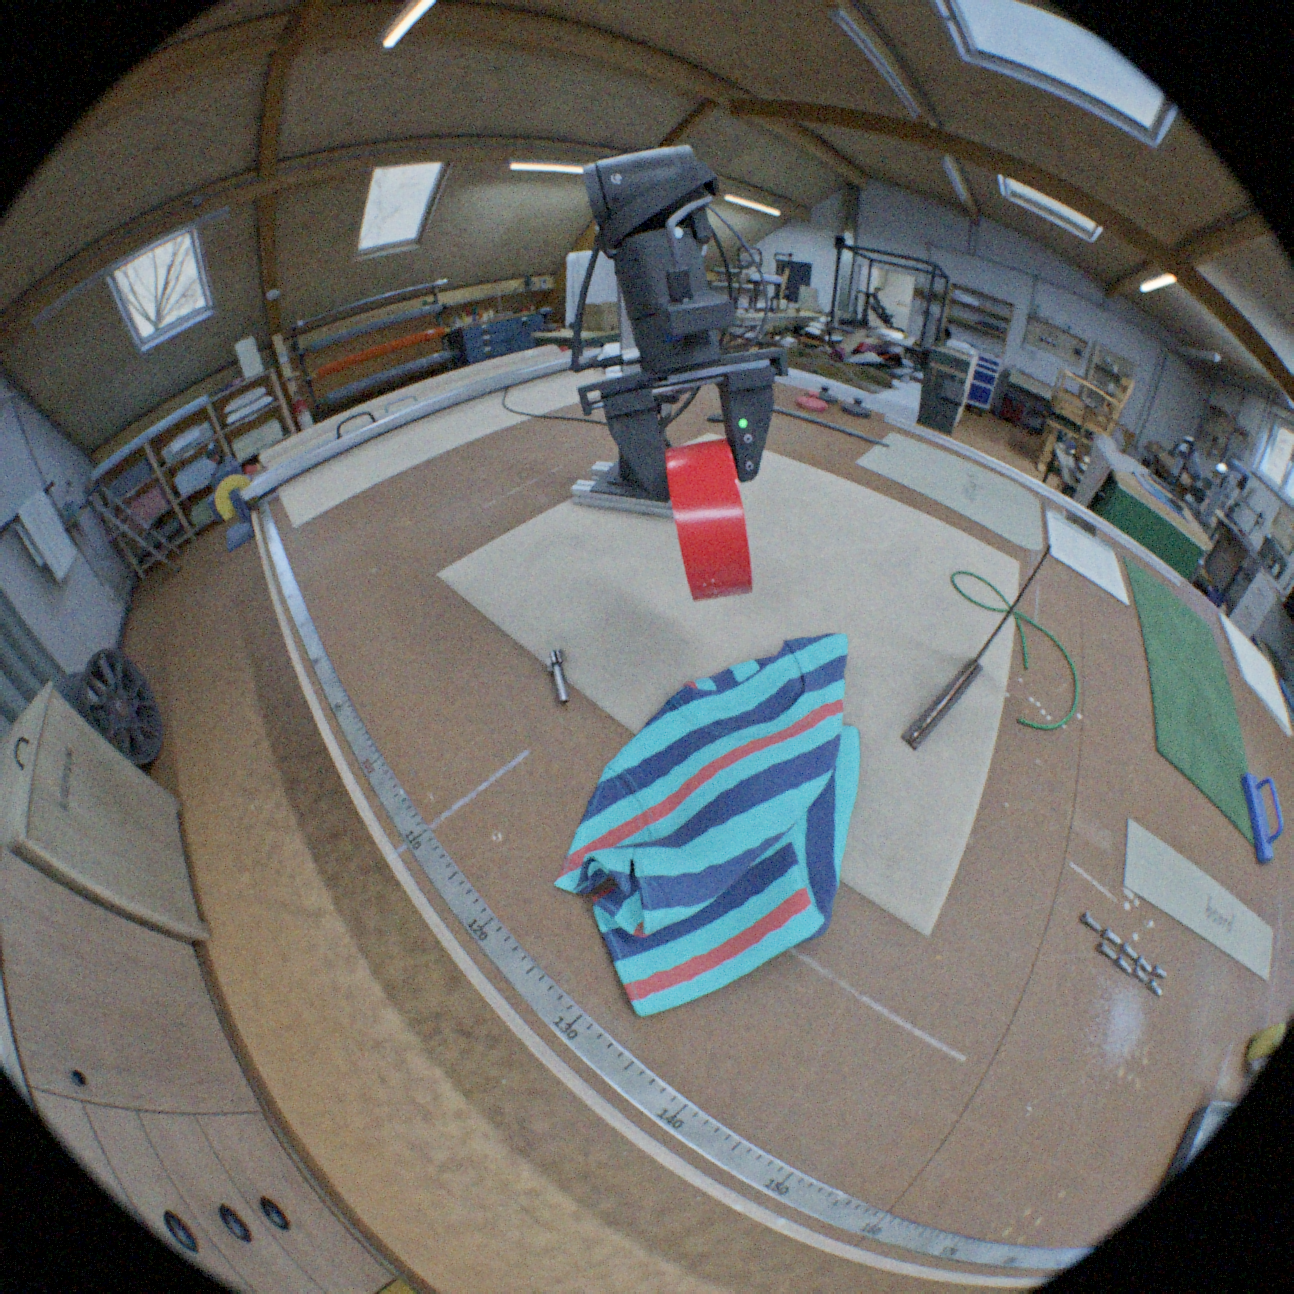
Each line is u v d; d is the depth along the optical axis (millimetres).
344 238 2242
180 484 2448
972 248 3544
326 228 2001
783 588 541
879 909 278
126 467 2449
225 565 2375
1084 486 1542
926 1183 105
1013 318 3796
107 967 343
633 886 288
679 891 271
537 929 285
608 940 274
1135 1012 128
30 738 431
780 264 5766
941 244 3836
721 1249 350
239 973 778
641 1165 561
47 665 840
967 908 263
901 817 328
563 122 2024
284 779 1286
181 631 1898
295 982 811
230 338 2358
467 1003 856
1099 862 252
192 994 579
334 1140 490
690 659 465
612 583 555
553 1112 664
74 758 602
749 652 469
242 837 1107
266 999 747
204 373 2460
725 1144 166
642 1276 292
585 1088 202
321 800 1243
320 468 955
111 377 1467
